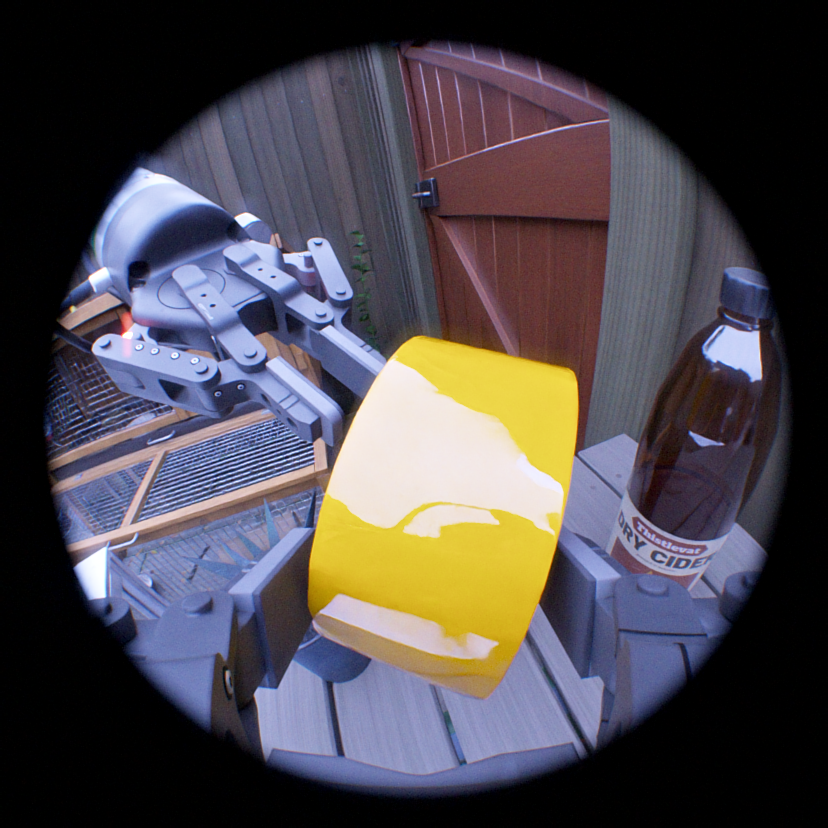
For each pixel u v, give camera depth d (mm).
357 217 1471
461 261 960
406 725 232
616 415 469
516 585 63
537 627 277
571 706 223
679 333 362
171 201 137
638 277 357
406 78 857
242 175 1248
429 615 68
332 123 1241
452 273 1111
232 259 146
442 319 1318
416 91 865
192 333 137
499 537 65
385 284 1676
